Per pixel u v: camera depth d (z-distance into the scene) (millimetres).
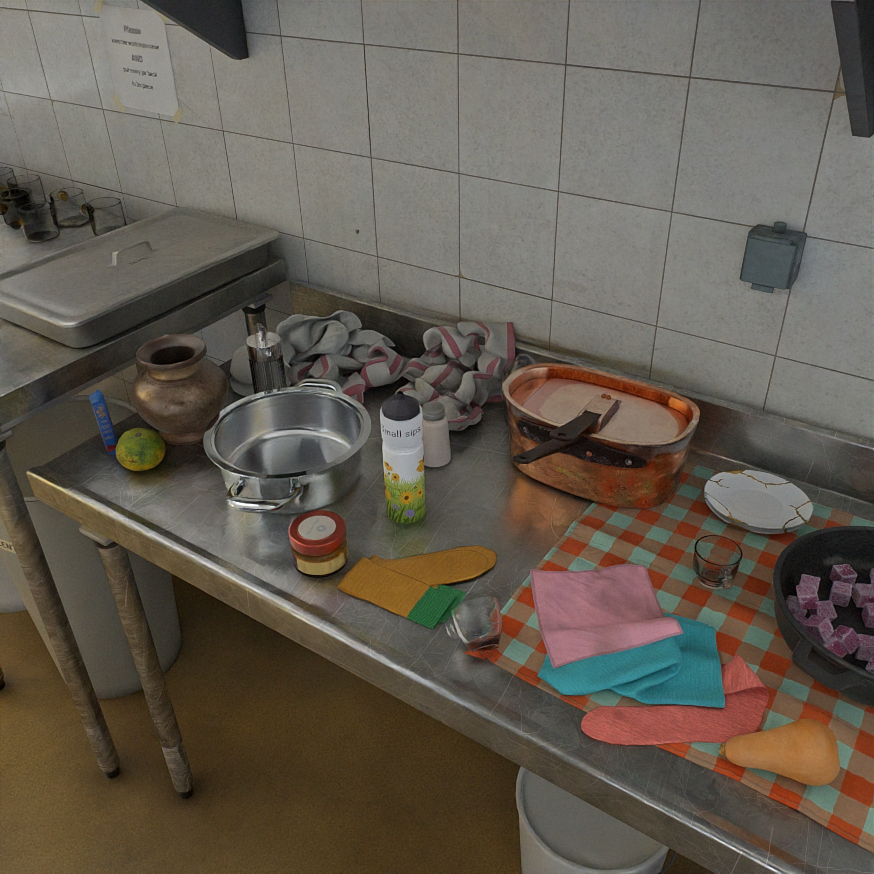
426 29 1439
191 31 1573
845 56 921
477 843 1839
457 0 1384
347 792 1947
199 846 1847
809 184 1214
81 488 1424
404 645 1126
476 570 1235
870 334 1265
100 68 1952
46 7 1958
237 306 1842
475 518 1340
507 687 1065
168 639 2219
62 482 1432
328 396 1489
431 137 1535
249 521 1346
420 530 1319
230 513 1364
